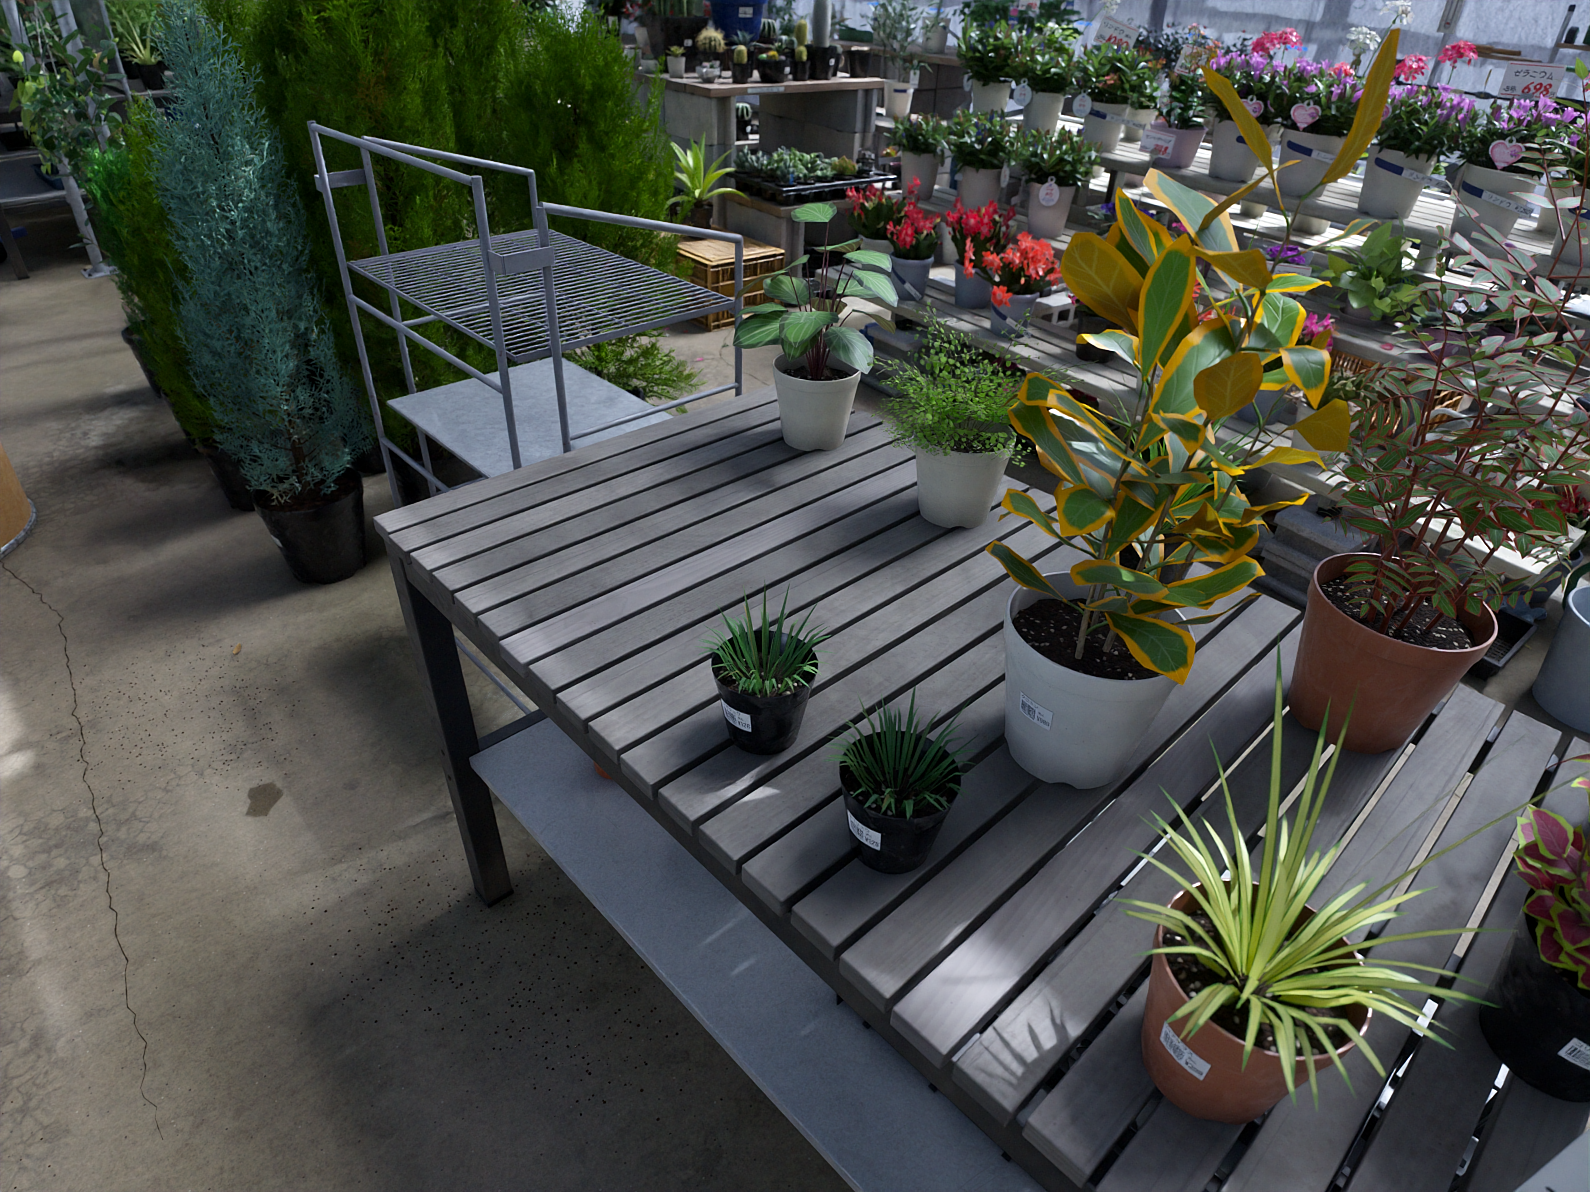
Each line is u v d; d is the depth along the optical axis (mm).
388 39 1771
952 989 627
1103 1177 531
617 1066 1277
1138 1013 616
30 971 1343
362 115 1774
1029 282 2780
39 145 3318
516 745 1326
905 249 3011
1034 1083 575
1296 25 4875
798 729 808
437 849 1569
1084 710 716
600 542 1071
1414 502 2082
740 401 1411
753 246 3730
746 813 748
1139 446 612
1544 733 859
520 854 1569
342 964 1384
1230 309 2525
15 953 1366
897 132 3255
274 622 2060
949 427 1037
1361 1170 534
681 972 1044
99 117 2584
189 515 2421
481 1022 1321
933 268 4538
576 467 1222
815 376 1256
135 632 2012
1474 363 682
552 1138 1194
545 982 1377
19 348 3353
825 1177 1169
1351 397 2093
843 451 1285
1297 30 4882
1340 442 627
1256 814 765
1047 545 1103
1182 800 776
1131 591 630
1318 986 525
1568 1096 565
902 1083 949
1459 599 817
